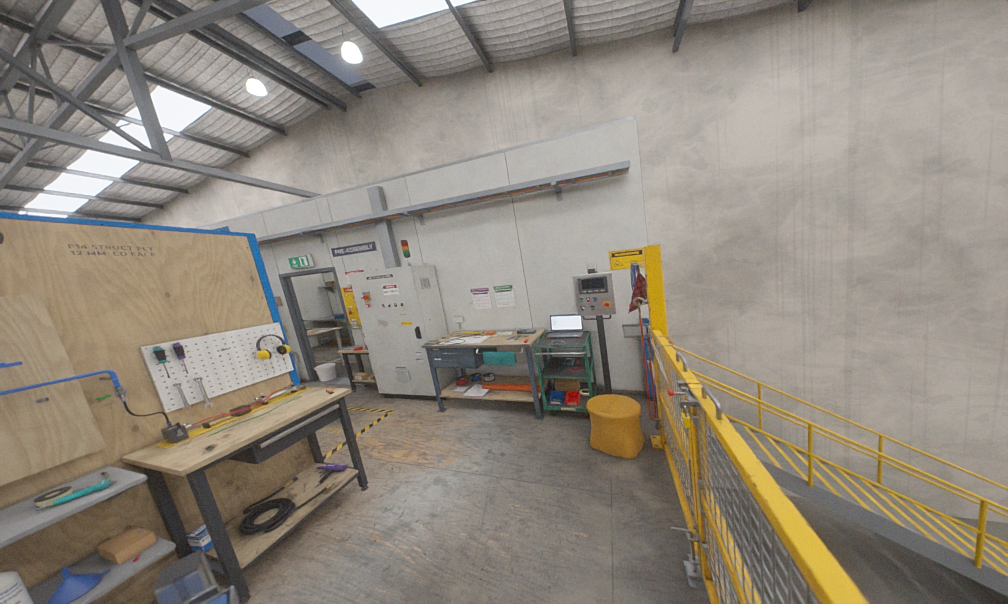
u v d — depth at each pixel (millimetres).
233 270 1712
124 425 1280
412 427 2660
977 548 2928
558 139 2625
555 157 2664
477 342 2694
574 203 2694
